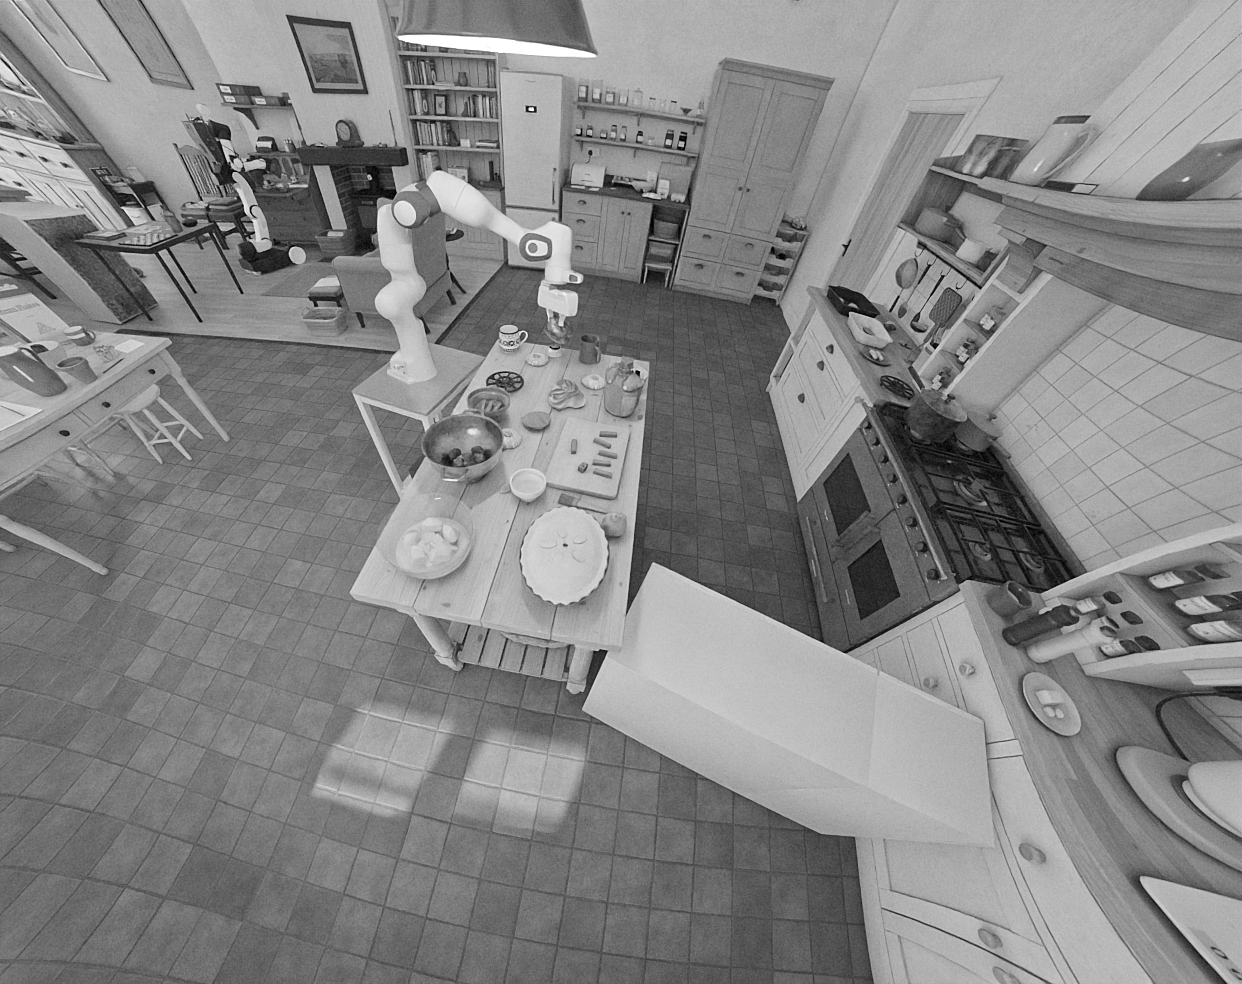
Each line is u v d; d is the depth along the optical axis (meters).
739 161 3.234
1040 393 1.354
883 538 1.510
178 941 1.035
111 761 1.291
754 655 1.044
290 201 4.085
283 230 4.377
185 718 1.423
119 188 4.234
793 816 1.364
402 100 3.373
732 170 3.306
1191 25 0.899
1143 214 0.775
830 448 2.097
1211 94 0.833
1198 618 0.805
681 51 3.013
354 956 1.066
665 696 1.025
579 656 1.200
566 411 1.391
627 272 4.314
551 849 1.319
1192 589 0.827
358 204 4.143
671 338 3.639
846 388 1.992
